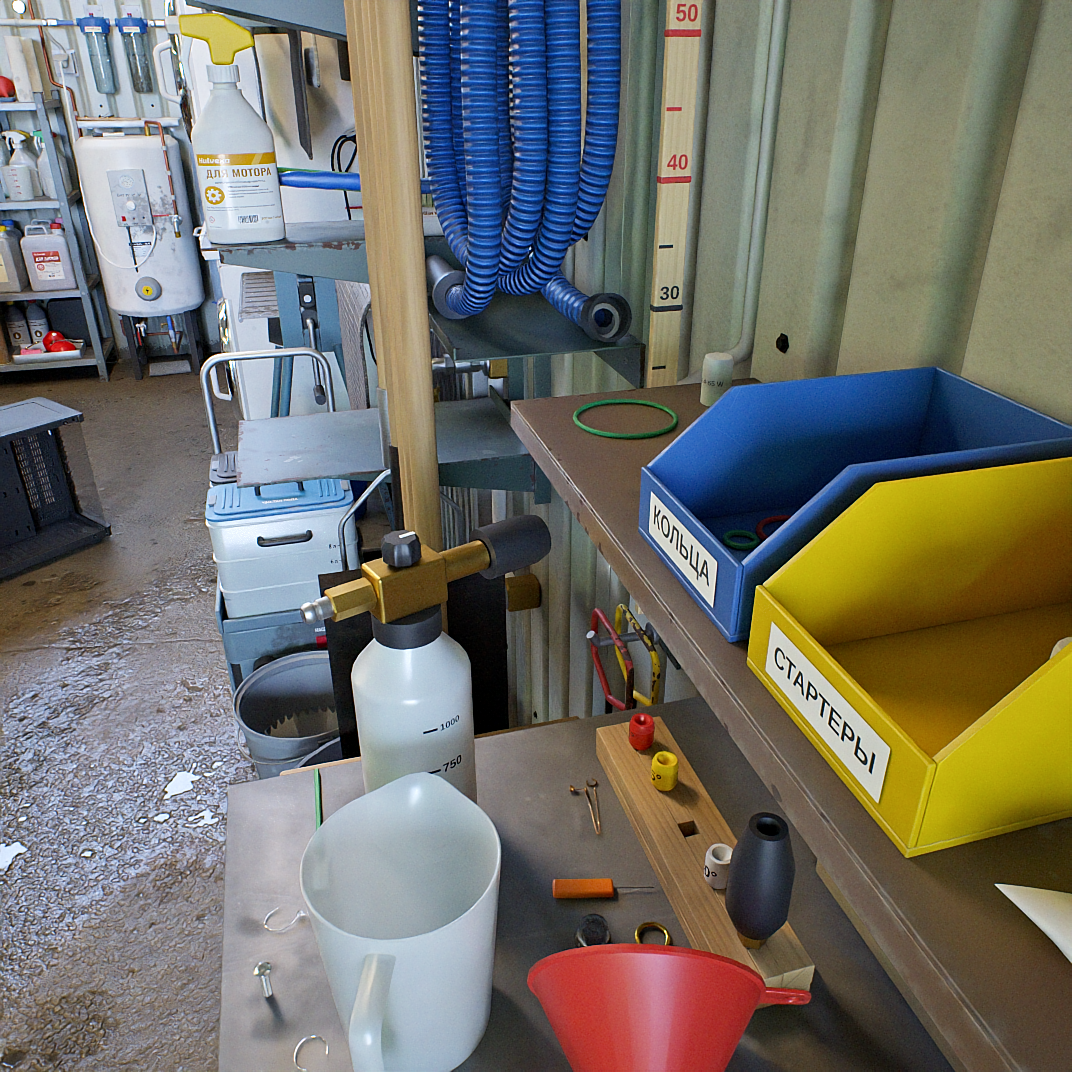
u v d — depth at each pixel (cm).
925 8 48.2
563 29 80.7
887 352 55.0
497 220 83.6
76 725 213.9
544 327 98.2
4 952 159.4
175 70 263.9
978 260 48.5
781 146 63.3
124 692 225.2
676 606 40.4
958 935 25.1
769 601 33.8
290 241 111.8
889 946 26.5
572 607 133.0
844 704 29.6
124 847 180.7
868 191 54.7
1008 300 45.3
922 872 27.1
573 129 84.3
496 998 59.2
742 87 67.4
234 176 106.8
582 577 125.8
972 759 26.2
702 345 79.6
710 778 77.3
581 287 109.8
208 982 154.1
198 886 172.0
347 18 91.5
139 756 204.3
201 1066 141.2
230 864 69.2
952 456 36.6
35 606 260.9
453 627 116.3
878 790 28.3
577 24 81.1
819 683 31.0
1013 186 44.0
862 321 57.0
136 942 161.1
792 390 45.1
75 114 423.0
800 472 47.5
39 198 411.5
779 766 31.8
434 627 61.9
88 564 282.8
